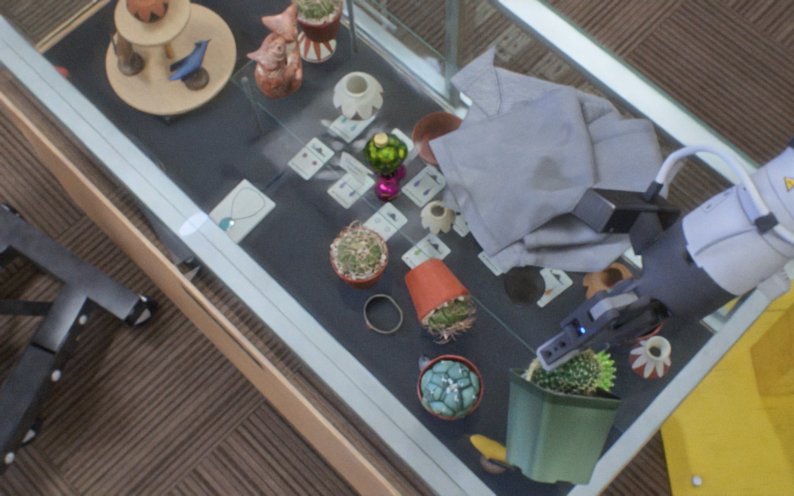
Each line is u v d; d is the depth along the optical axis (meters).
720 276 0.792
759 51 2.414
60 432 2.123
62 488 2.078
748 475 2.029
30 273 2.261
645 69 2.406
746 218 0.774
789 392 2.079
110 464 2.093
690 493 2.019
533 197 1.192
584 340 0.837
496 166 1.240
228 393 2.142
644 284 0.824
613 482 2.045
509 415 0.928
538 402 0.881
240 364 1.950
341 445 1.568
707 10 2.462
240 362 1.915
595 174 1.239
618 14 2.467
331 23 1.293
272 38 1.262
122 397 2.146
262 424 2.114
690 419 2.075
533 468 0.885
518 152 1.247
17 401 1.998
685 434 2.064
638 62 2.414
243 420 2.119
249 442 2.101
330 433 1.565
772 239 0.768
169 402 2.139
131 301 2.069
